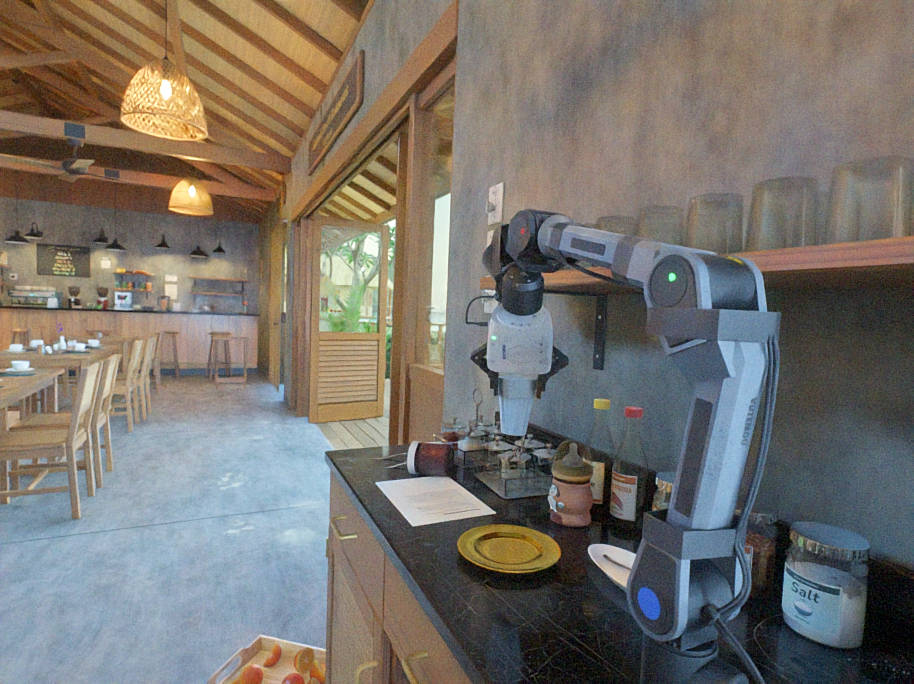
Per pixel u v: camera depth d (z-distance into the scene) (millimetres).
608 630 611
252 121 5726
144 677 1708
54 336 7975
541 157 1369
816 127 736
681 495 444
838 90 711
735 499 437
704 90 908
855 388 688
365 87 3062
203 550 2598
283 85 4650
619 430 1092
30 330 6208
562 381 1275
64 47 5278
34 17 5157
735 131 852
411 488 1069
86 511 3013
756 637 609
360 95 3098
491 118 1625
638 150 1050
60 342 4973
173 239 10766
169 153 5744
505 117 1545
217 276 11182
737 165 848
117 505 3119
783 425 775
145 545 2626
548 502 1022
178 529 2825
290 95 4734
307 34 3608
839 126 709
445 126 2534
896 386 646
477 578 718
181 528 2839
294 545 2692
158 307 10737
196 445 4492
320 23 3521
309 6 3397
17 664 1744
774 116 793
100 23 5066
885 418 656
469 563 760
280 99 4960
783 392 775
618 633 606
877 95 668
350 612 1118
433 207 2527
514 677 525
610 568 752
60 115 9797
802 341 751
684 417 940
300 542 2729
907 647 601
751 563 685
